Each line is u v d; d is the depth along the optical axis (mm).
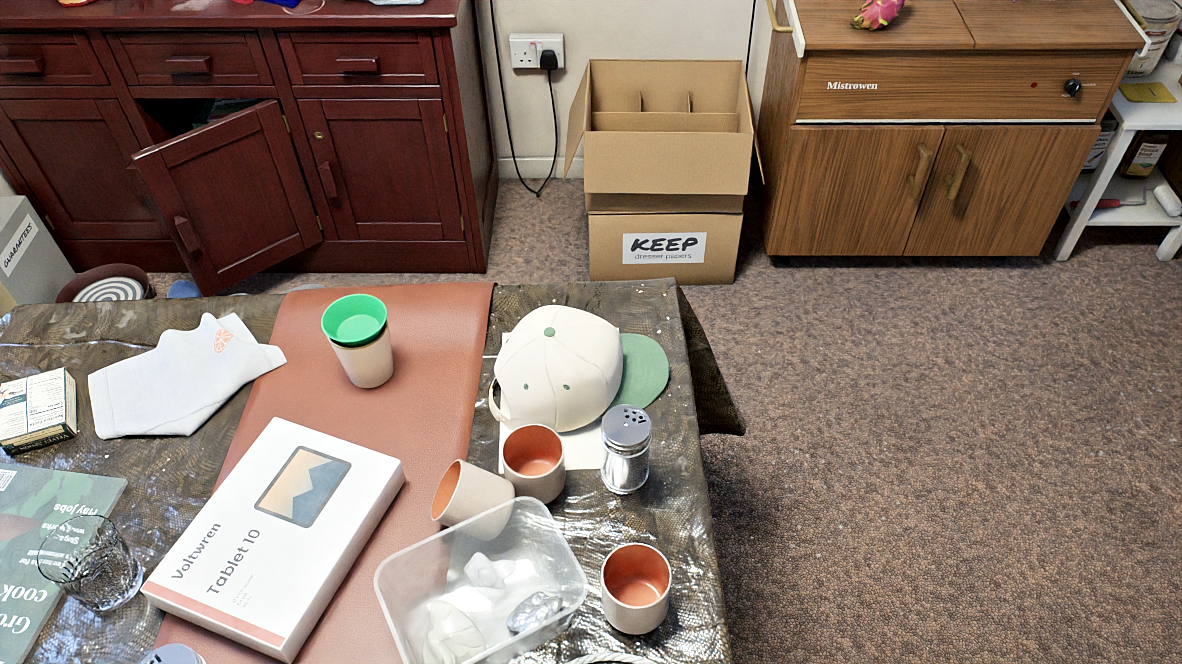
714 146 2063
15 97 2062
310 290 1402
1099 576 1837
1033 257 2487
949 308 2359
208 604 993
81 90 2044
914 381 2193
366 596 1052
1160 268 2451
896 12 1902
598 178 2120
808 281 2435
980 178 2178
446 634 985
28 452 1200
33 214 2277
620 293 1385
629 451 1055
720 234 2290
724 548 1892
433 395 1255
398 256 2427
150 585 1009
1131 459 2030
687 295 2405
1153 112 2152
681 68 2277
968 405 2141
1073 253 2496
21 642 1011
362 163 2200
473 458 1183
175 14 1879
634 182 2123
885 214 2270
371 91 2033
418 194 2271
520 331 1185
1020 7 2002
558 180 2750
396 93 2036
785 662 1725
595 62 2272
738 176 2104
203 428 1223
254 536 1049
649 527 1110
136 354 1316
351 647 1010
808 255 2505
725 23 2368
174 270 2483
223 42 1946
